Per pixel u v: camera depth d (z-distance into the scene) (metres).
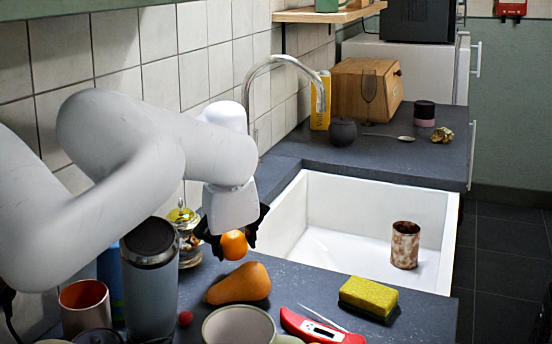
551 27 2.693
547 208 2.831
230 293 0.804
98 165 0.432
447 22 2.073
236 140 0.631
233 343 0.647
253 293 0.797
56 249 0.350
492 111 2.922
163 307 0.639
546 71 2.742
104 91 0.480
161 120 0.538
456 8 2.080
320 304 0.807
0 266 0.345
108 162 0.427
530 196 2.870
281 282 0.874
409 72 2.136
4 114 0.661
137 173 0.408
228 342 0.644
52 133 0.744
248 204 0.835
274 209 1.246
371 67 1.941
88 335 0.630
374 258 1.314
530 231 2.604
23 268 0.340
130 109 0.466
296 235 1.429
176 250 0.605
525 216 2.777
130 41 0.907
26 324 0.704
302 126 1.811
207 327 0.611
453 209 1.193
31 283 0.348
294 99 1.769
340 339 0.698
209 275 0.902
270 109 1.564
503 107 2.888
